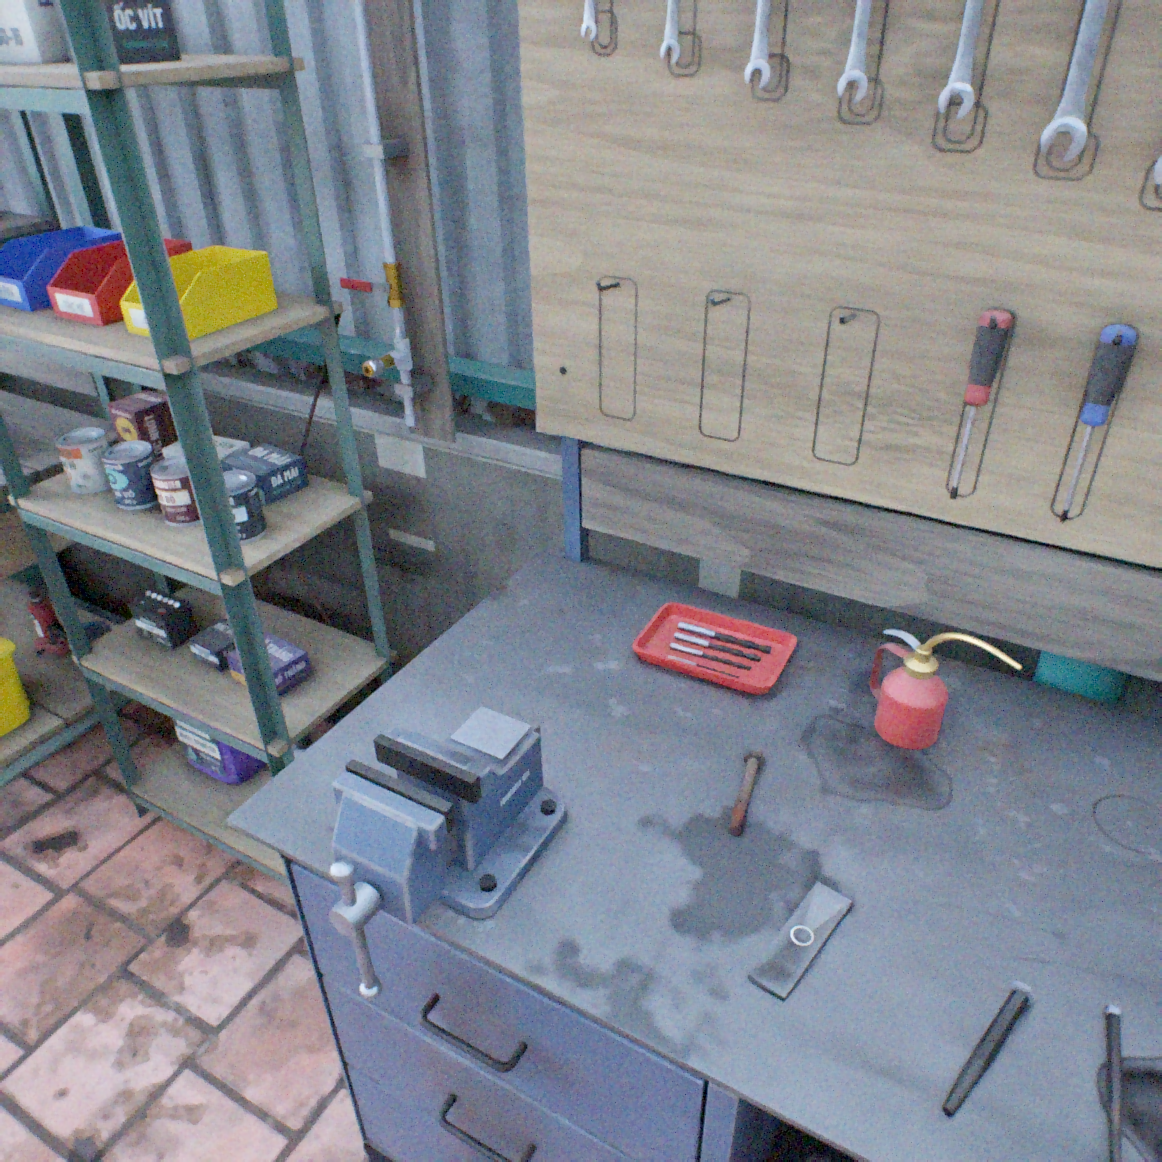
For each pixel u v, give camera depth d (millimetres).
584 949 909
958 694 1227
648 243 1181
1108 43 856
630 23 1063
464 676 1277
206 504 1440
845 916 936
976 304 1020
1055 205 938
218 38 1691
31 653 2359
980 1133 756
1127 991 861
